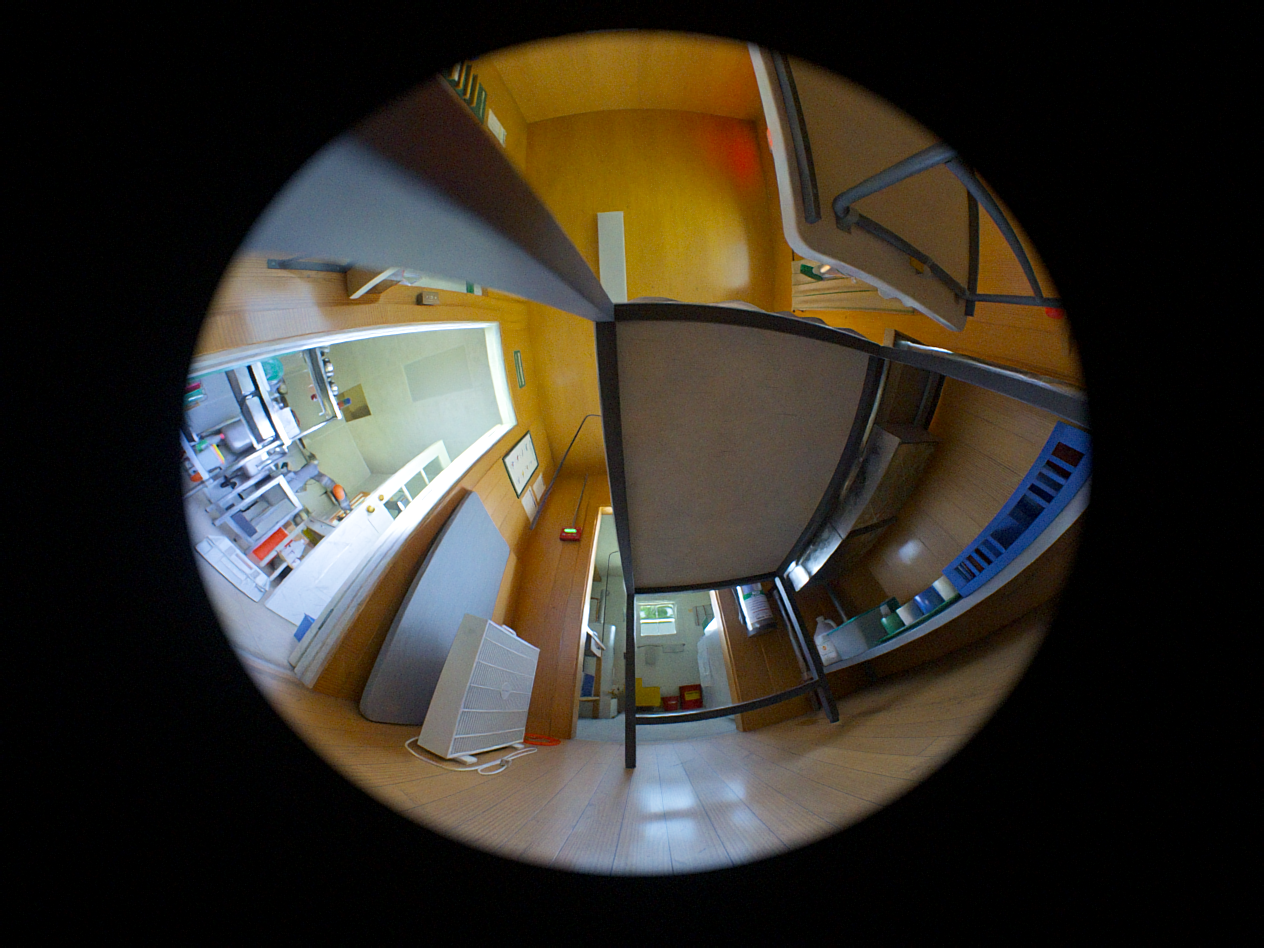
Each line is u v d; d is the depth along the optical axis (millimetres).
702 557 885
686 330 460
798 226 195
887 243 164
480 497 1243
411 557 624
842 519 704
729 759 252
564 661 917
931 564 462
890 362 434
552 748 358
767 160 750
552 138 689
